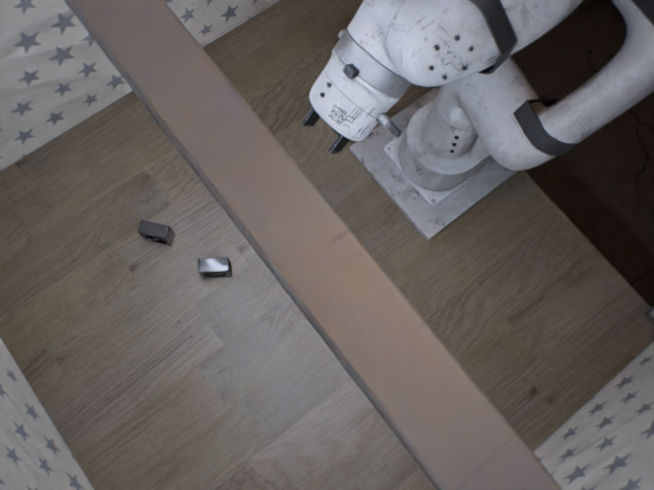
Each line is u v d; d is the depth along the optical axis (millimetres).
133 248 868
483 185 907
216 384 815
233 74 962
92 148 913
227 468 783
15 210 878
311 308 219
